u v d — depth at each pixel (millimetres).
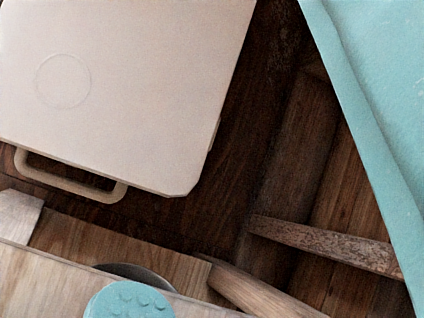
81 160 731
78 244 944
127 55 753
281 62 1253
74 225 943
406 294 803
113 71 747
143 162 755
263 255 1173
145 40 762
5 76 701
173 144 769
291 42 1263
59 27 725
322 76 1201
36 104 712
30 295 315
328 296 1016
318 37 50
